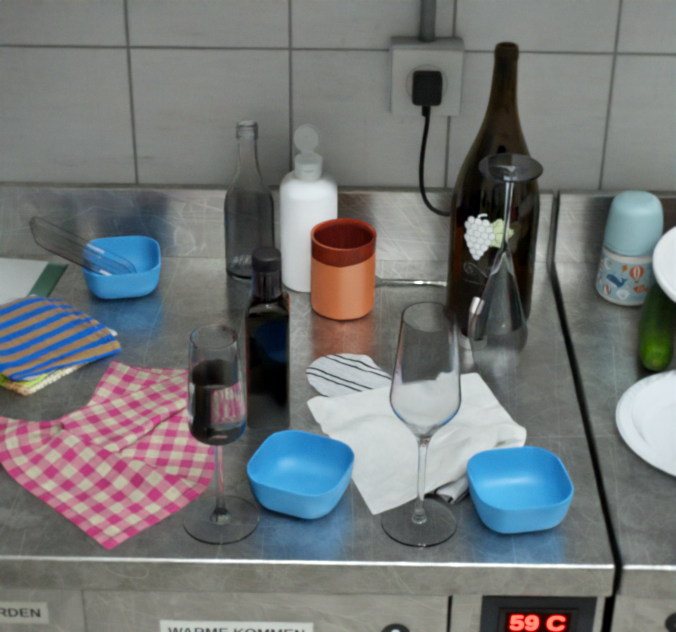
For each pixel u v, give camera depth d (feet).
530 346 5.845
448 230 6.341
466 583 4.782
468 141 6.195
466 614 4.931
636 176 6.270
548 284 6.257
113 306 6.073
